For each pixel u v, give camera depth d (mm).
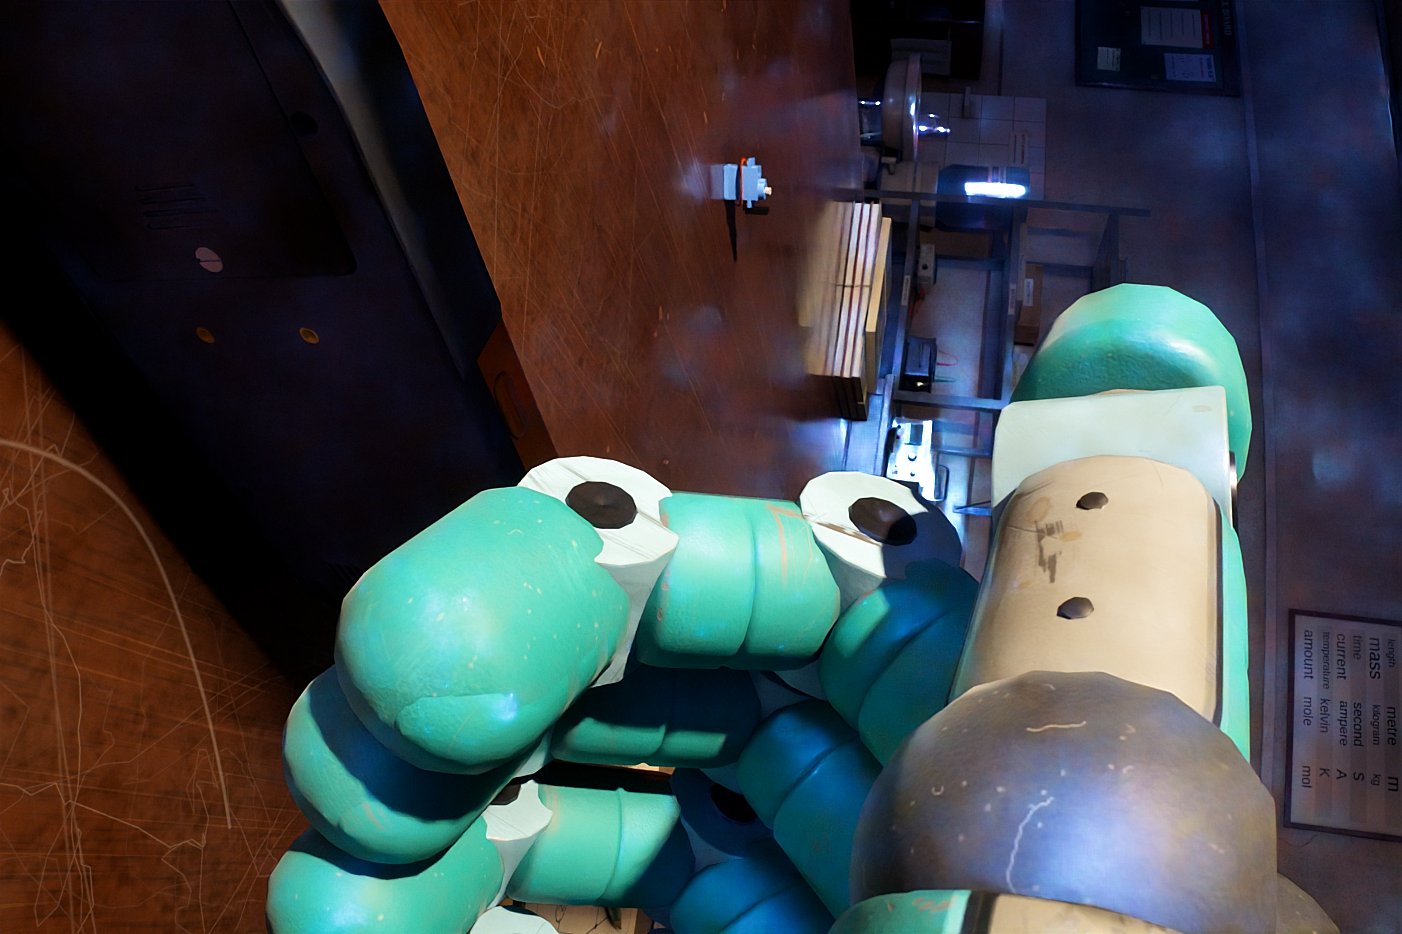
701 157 568
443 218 144
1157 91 4114
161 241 146
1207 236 3816
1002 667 61
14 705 161
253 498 204
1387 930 2802
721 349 671
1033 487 77
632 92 441
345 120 120
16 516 158
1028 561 69
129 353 173
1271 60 4067
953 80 4354
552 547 84
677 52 499
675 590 91
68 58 121
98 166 136
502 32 312
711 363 647
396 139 130
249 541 222
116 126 129
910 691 89
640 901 117
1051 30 4359
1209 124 4007
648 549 90
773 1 714
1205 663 58
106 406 176
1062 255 3915
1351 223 3705
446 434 167
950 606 92
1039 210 4014
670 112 500
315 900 90
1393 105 3830
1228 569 68
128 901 190
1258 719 3124
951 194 3591
